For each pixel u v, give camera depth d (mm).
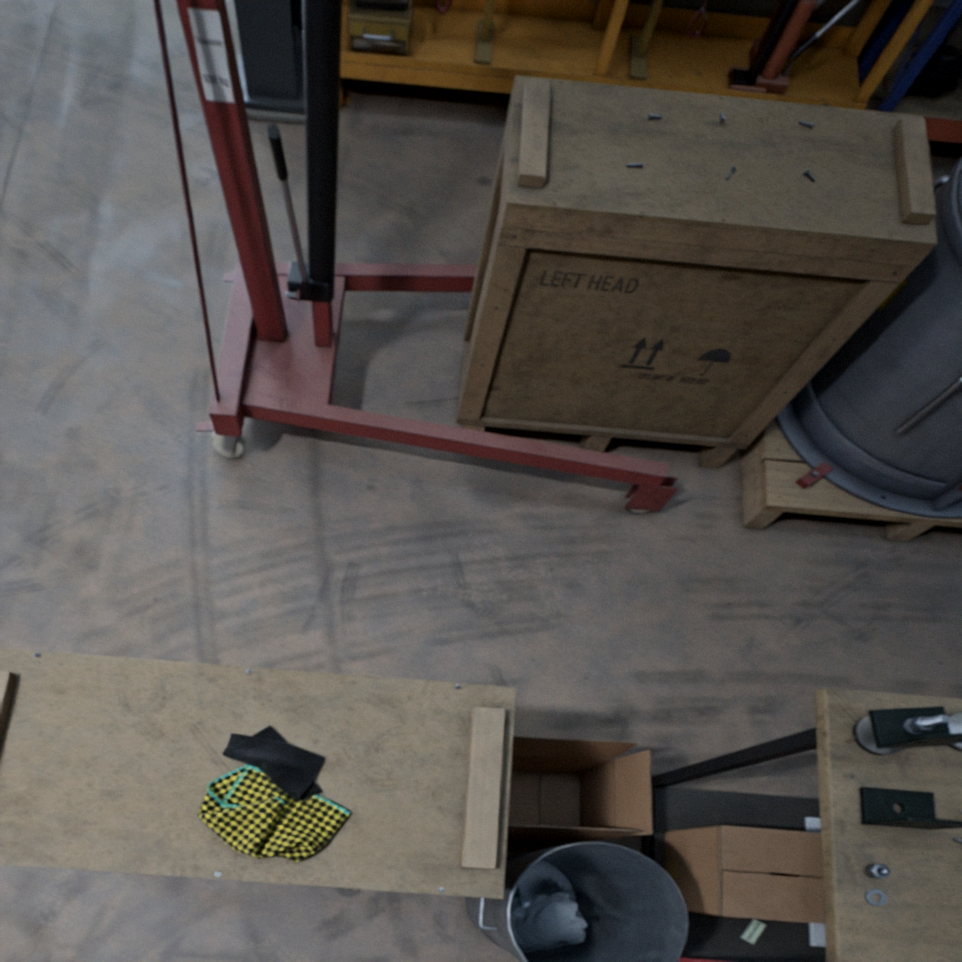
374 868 869
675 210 1118
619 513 1738
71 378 1768
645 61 1891
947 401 1379
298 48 1987
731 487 1766
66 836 865
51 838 863
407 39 1815
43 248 1853
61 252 1852
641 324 1348
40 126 1945
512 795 1566
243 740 892
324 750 900
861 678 1663
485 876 872
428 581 1678
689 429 1648
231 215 1293
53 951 1463
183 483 1713
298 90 1956
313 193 1243
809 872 1127
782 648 1673
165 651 1616
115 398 1759
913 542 1750
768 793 1592
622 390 1534
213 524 1691
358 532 1700
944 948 753
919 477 1565
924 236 1125
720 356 1414
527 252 1210
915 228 1128
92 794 877
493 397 1588
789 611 1695
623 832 1230
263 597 1654
